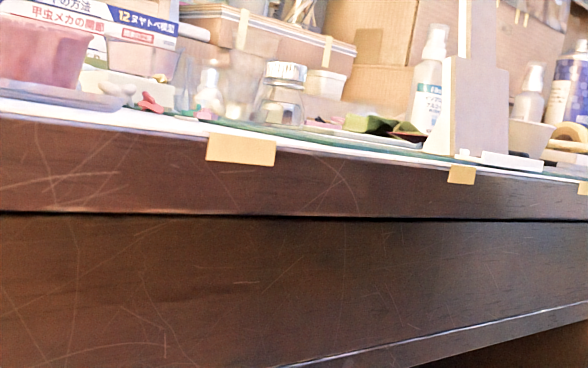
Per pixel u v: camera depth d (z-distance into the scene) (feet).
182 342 0.695
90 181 0.527
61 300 0.586
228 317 0.736
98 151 0.527
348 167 0.753
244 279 0.742
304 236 0.800
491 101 1.210
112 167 0.539
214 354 0.731
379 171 0.796
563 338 2.230
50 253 0.570
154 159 0.566
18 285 0.555
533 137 1.696
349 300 0.890
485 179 0.987
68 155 0.510
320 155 0.716
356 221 0.868
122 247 0.620
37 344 0.578
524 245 1.250
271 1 2.930
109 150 0.534
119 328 0.635
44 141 0.494
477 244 1.116
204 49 2.296
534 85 2.762
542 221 1.297
